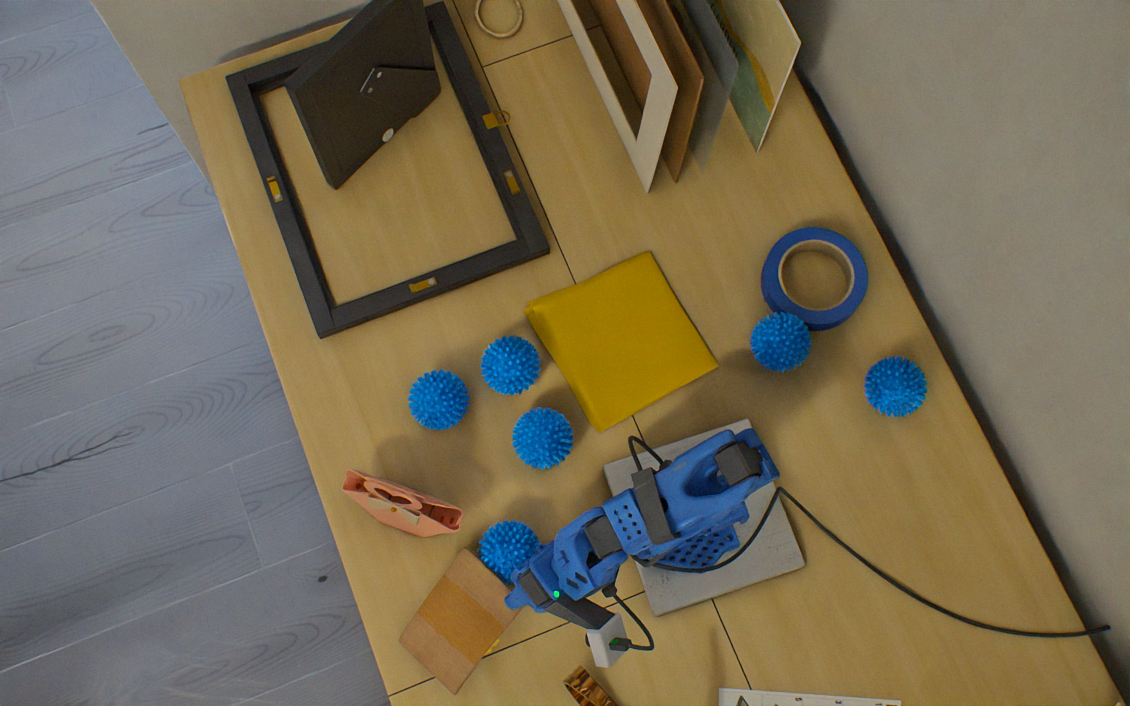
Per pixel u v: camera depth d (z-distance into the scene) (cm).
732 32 130.8
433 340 131.9
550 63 142.2
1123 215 94.5
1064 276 106.1
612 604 123.0
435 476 127.2
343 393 130.1
